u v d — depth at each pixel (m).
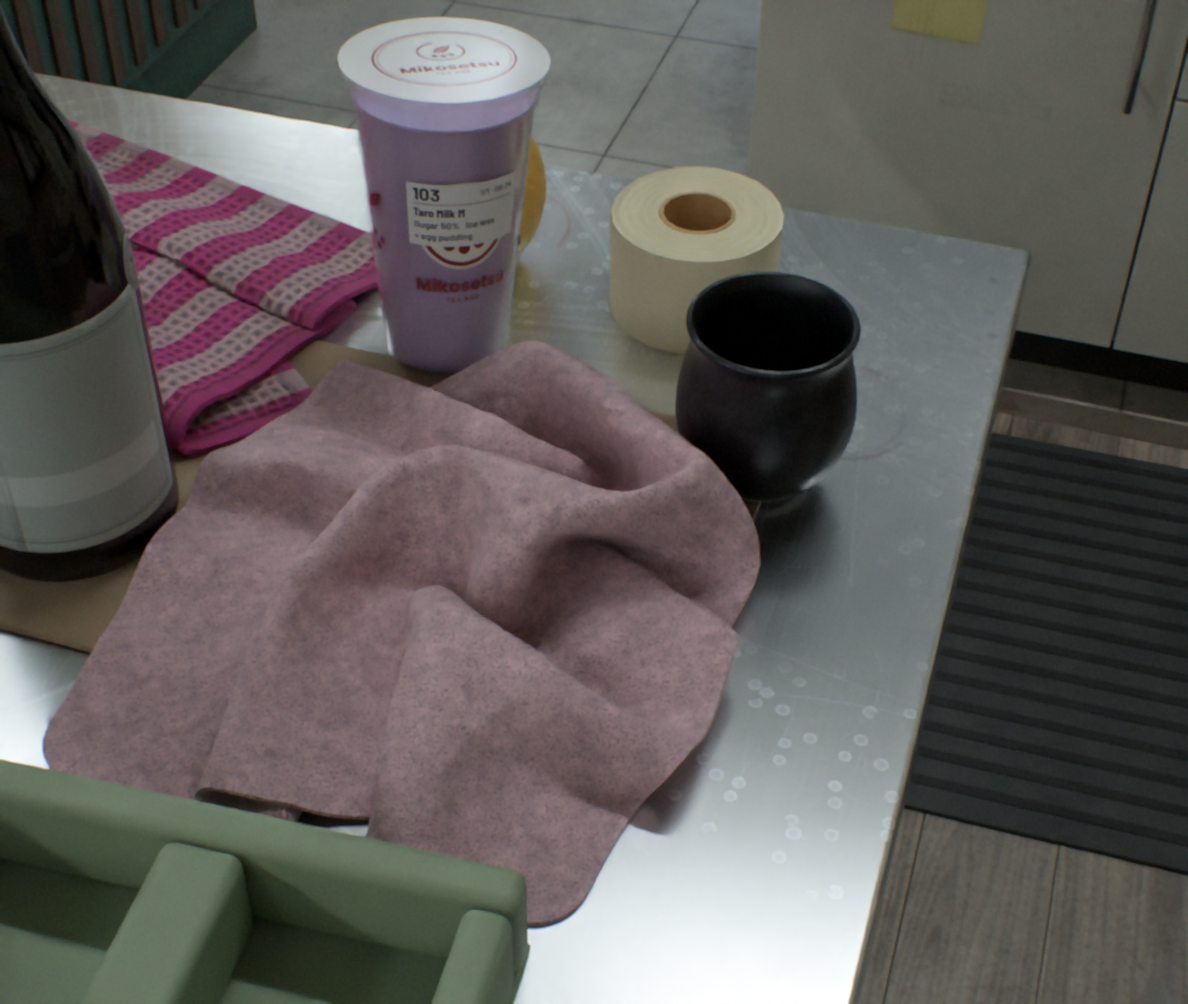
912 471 0.740
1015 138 1.966
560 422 0.738
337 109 2.706
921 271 0.850
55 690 0.646
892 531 0.712
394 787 0.588
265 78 2.779
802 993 0.552
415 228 0.729
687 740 0.599
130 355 0.639
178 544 0.683
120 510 0.667
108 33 2.417
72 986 0.548
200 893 0.529
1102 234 2.006
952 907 1.614
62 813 0.554
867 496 0.728
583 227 0.879
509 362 0.754
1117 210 1.981
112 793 0.557
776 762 0.622
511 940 0.526
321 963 0.555
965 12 1.891
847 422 0.693
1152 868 1.647
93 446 0.642
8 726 0.633
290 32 2.896
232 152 0.932
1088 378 2.206
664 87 2.761
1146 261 2.010
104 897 0.573
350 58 0.716
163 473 0.684
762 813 0.605
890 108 1.992
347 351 0.795
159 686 0.642
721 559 0.675
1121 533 1.985
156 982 0.506
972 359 0.798
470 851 0.586
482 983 0.507
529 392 0.743
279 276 0.825
